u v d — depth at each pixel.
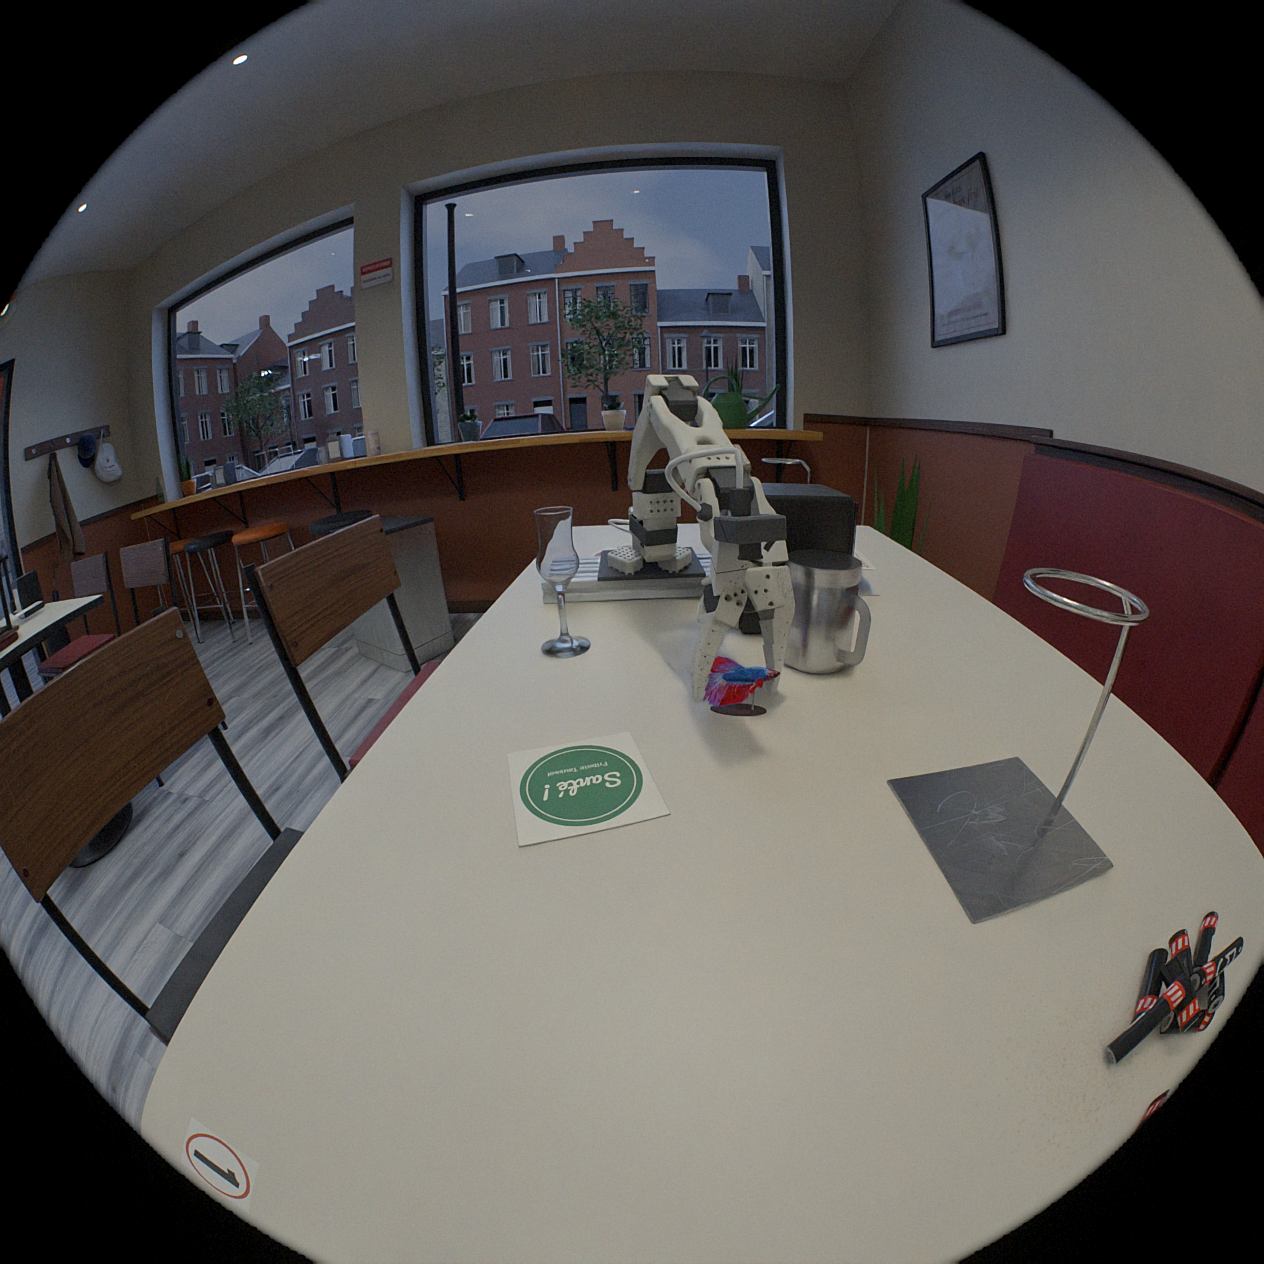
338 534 0.826
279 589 0.657
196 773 1.344
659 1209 0.092
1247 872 0.120
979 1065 0.121
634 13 0.962
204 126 0.782
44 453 1.487
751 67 1.362
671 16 0.983
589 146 1.679
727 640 0.515
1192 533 0.469
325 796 1.312
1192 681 0.469
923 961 0.177
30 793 0.219
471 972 0.190
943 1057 0.131
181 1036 0.115
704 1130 0.123
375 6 0.525
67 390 1.558
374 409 2.276
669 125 1.608
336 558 0.814
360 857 0.251
